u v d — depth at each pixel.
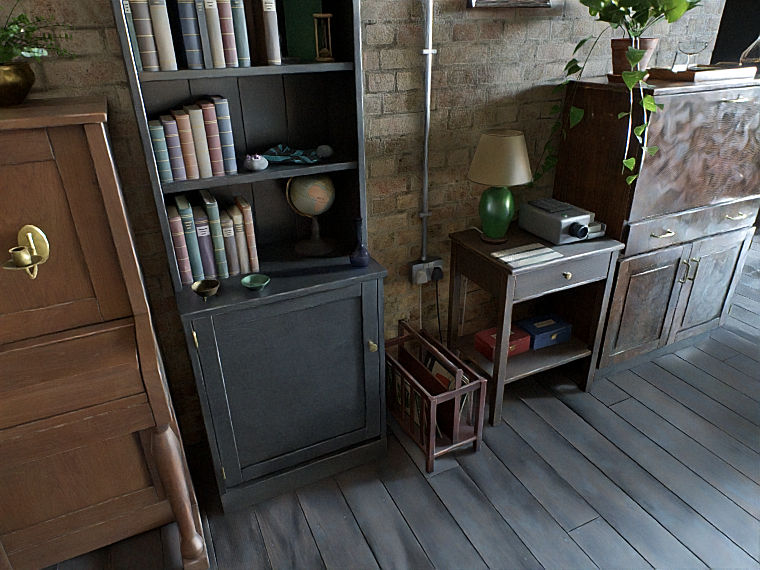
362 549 1.660
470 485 1.882
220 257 1.582
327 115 1.773
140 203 1.648
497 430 2.133
